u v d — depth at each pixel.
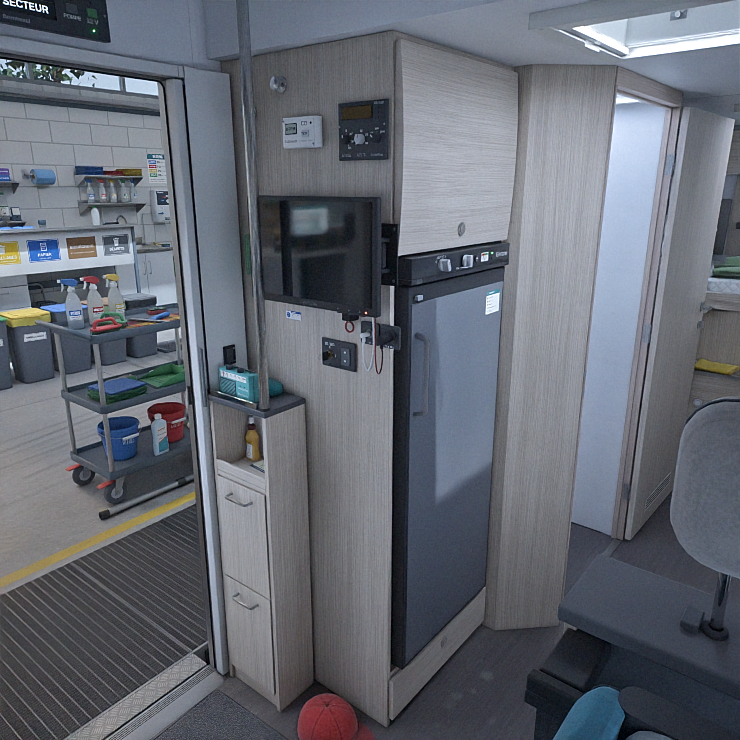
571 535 2.957
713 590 2.567
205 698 2.025
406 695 1.949
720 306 3.388
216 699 2.017
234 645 2.055
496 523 2.217
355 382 1.676
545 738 0.678
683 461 0.618
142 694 2.051
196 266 1.733
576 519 3.051
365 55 1.425
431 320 1.645
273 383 1.806
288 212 1.550
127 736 1.893
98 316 3.282
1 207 6.323
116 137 7.243
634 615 0.709
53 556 2.806
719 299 3.383
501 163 1.796
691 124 2.408
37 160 6.627
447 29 1.374
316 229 1.504
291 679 1.993
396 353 1.609
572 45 1.401
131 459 3.382
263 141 1.690
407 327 1.569
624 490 2.853
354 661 1.947
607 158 1.882
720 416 0.596
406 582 1.795
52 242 5.492
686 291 2.825
